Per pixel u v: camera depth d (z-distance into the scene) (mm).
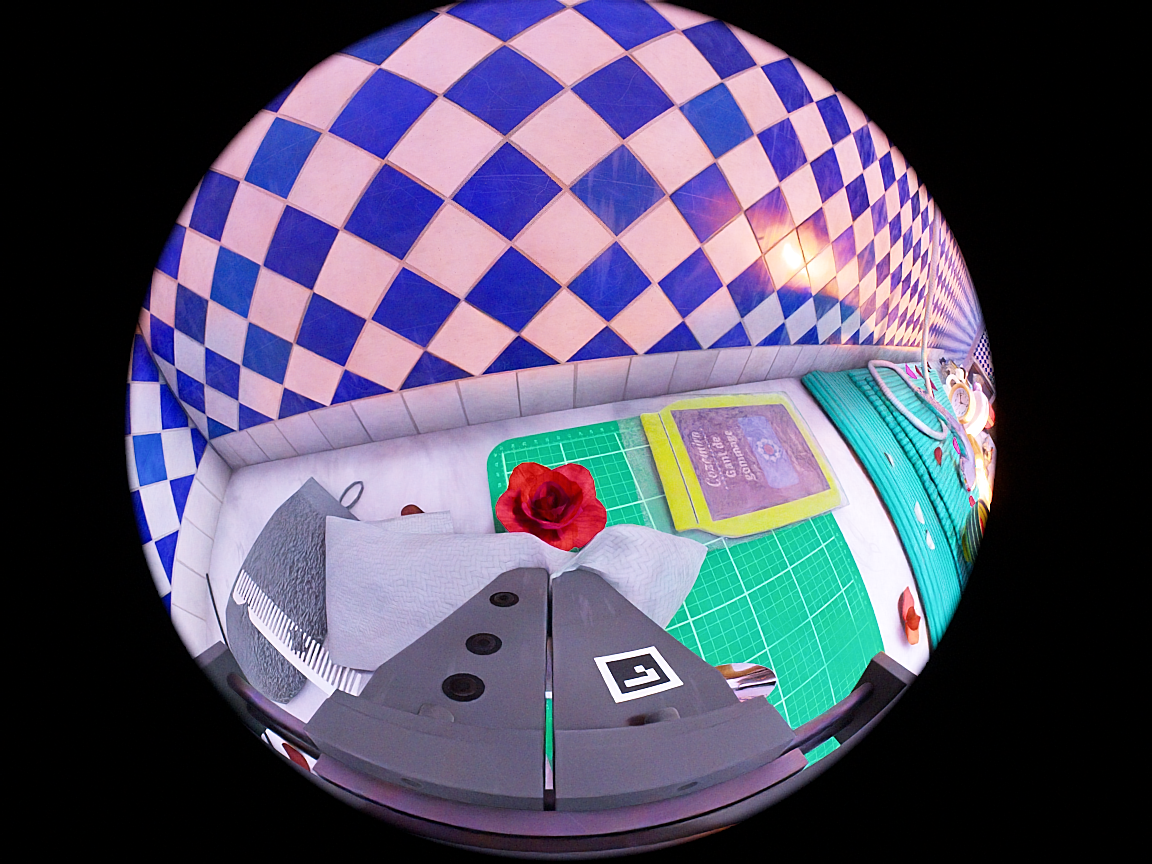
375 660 125
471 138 120
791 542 207
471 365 244
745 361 312
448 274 184
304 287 153
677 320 253
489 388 266
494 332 226
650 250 200
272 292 142
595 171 150
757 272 226
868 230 184
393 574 125
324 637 148
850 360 367
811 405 320
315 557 187
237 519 200
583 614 73
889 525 201
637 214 178
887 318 307
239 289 126
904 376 338
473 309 208
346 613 132
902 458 244
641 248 198
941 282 249
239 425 206
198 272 93
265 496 224
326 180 107
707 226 189
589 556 108
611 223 180
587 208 171
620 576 96
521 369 260
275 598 153
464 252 176
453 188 141
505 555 113
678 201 172
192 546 136
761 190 163
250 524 200
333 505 216
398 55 58
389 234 151
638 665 51
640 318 245
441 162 127
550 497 205
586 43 76
